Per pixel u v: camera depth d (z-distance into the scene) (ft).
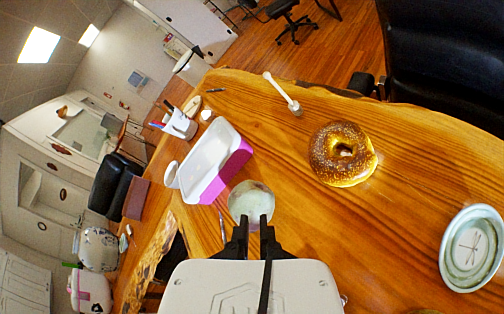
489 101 0.427
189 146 1.848
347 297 0.519
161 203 1.774
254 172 1.127
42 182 8.971
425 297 0.320
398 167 0.616
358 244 0.602
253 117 1.362
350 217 0.673
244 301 0.241
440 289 0.293
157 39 15.393
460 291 0.202
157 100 17.637
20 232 3.297
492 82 0.346
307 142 0.972
